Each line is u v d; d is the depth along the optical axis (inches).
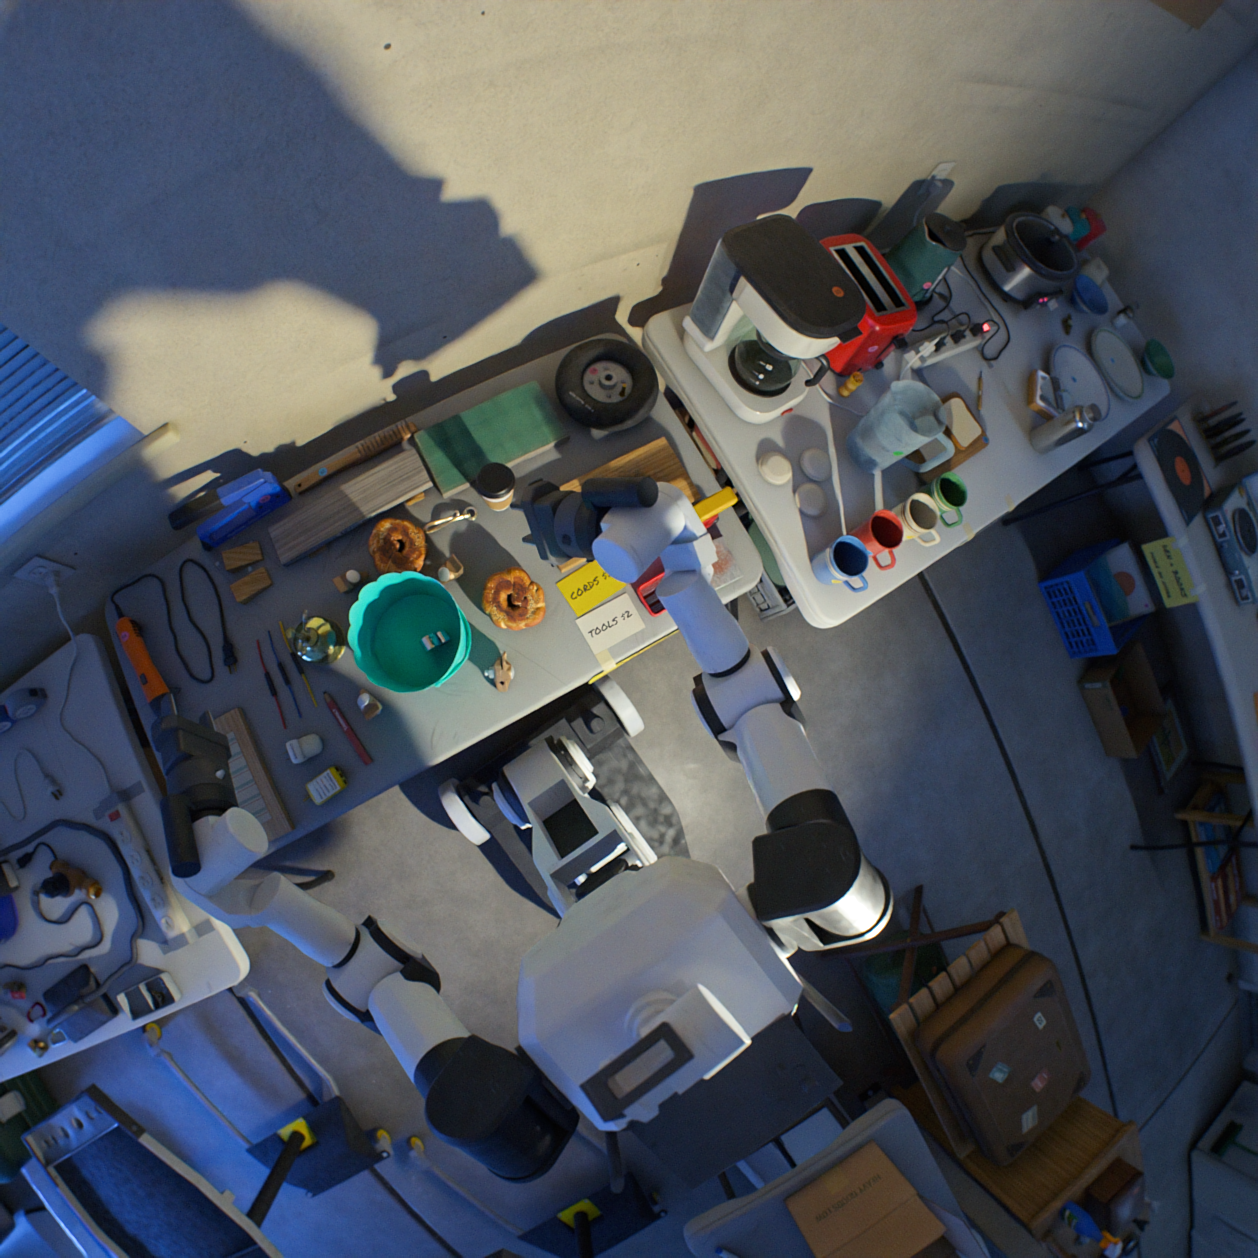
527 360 45.78
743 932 19.81
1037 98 32.70
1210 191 42.51
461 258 30.37
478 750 66.04
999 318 51.08
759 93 26.24
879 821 72.01
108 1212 26.63
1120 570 74.19
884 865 71.36
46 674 33.43
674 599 27.06
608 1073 14.34
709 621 27.64
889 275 39.95
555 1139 19.37
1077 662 80.72
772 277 32.39
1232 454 52.25
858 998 68.45
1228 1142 66.02
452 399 41.01
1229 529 50.58
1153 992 76.53
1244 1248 49.78
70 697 33.64
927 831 72.89
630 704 61.43
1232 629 52.38
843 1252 28.19
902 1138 38.33
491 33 16.85
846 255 39.93
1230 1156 63.50
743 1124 17.99
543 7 16.48
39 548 28.16
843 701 73.32
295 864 60.88
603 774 61.21
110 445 26.98
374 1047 58.92
